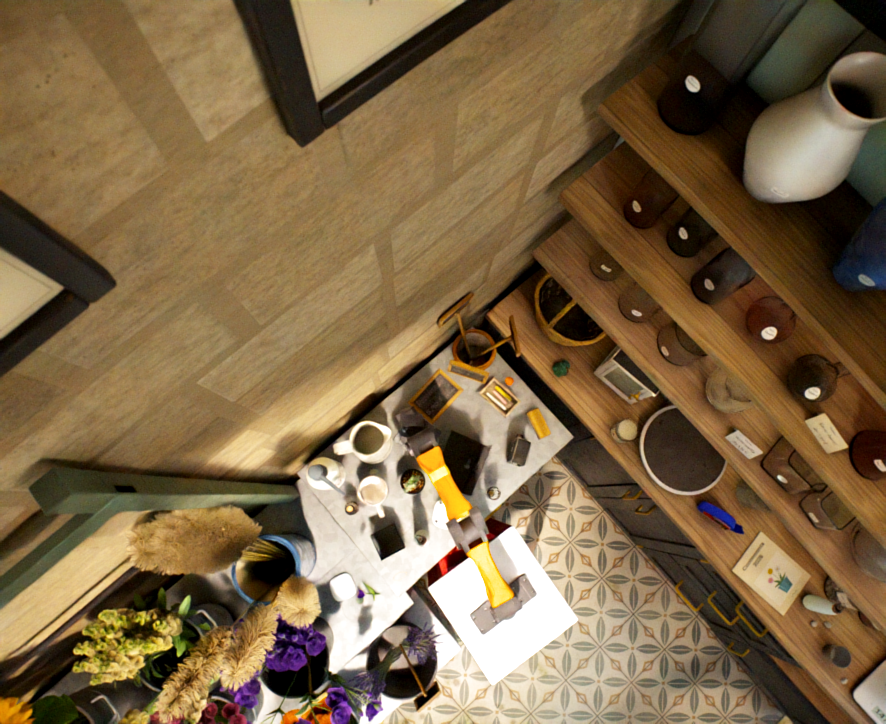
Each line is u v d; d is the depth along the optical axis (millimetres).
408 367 1826
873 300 902
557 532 2572
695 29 987
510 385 1865
